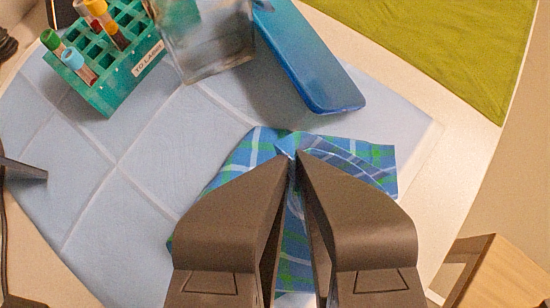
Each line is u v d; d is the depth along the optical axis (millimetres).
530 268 338
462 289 346
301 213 152
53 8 308
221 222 76
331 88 282
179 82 320
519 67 331
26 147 301
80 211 282
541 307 59
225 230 73
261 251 79
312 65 286
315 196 95
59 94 319
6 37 324
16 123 310
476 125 309
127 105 313
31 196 285
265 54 329
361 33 339
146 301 259
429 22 346
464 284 349
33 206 282
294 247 179
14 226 277
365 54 332
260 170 115
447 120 310
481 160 298
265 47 331
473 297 331
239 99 314
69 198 285
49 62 280
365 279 69
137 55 291
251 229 74
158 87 319
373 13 347
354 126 306
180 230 73
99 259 269
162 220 280
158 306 258
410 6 352
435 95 318
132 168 294
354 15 346
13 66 337
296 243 176
